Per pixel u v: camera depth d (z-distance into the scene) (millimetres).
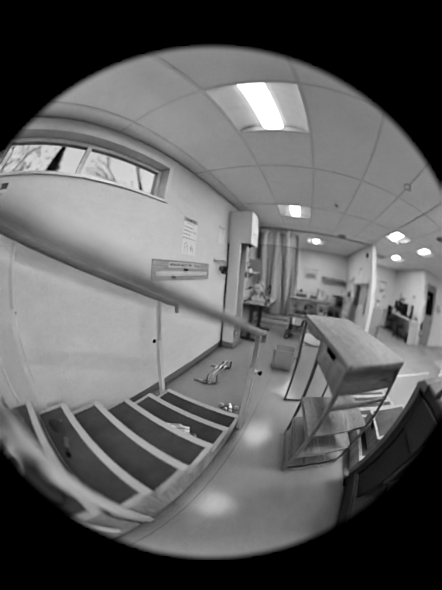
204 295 2474
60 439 351
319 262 6042
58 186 540
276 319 5337
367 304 3188
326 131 506
